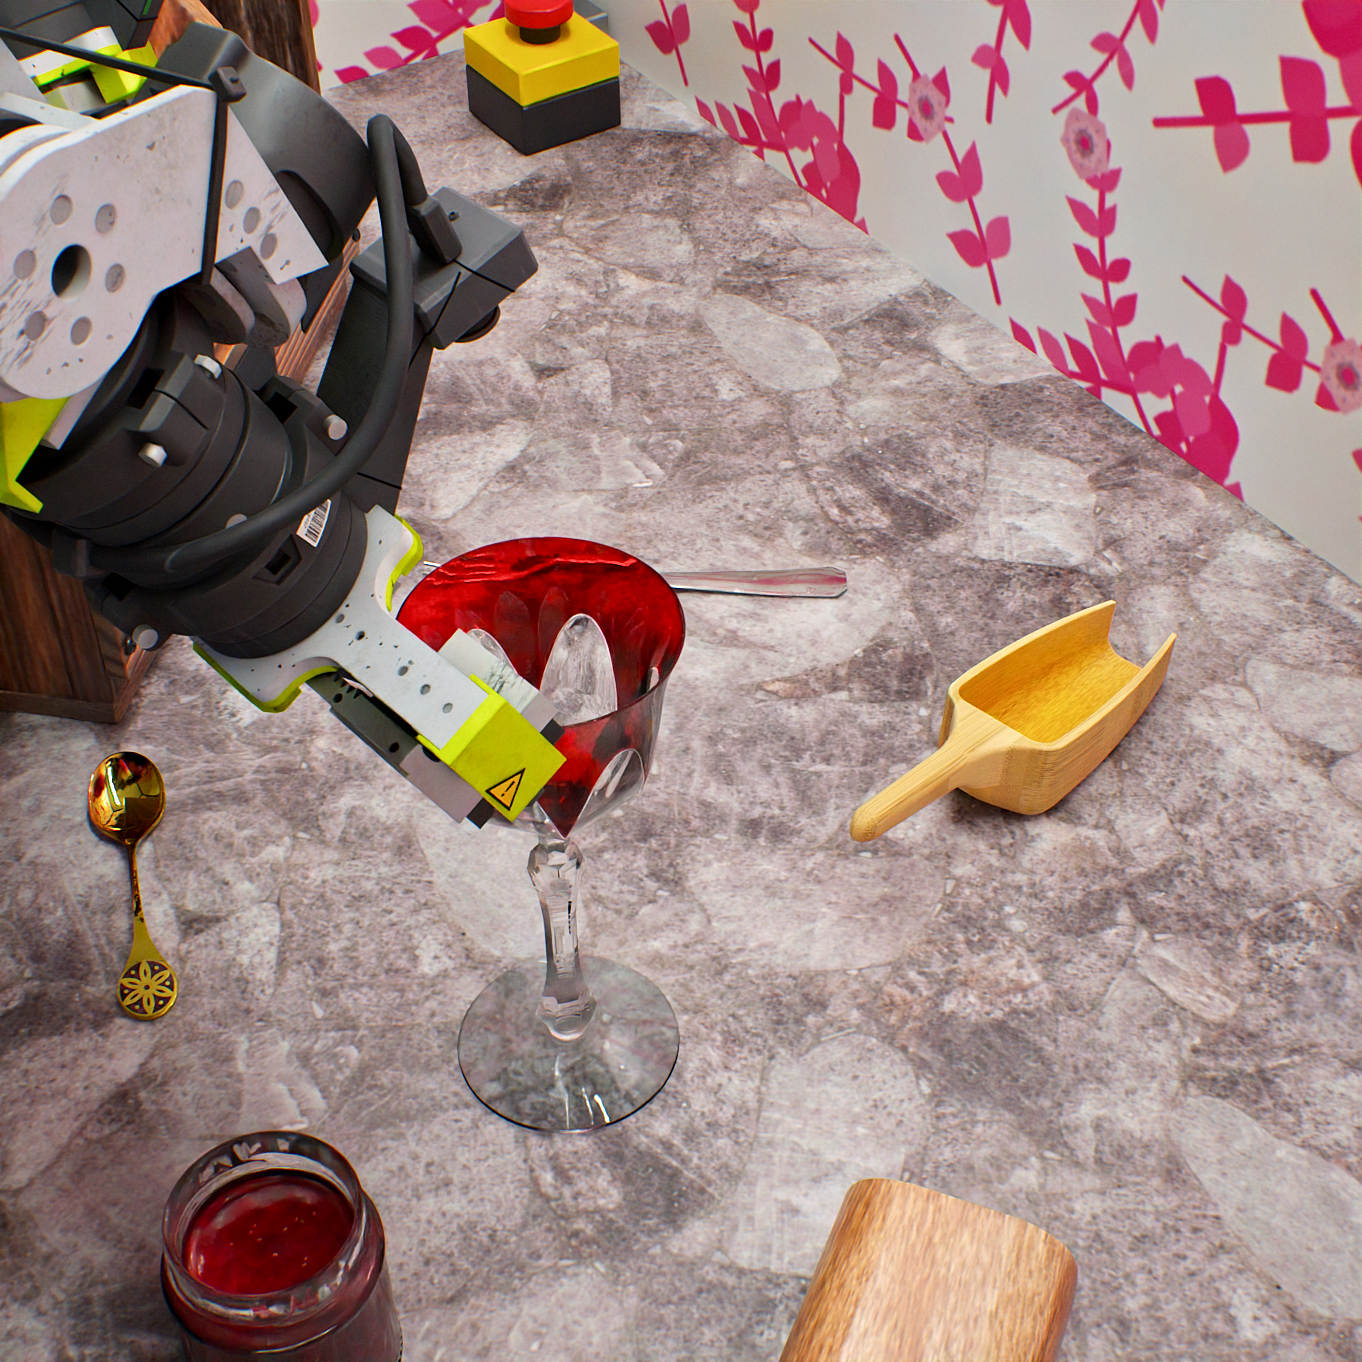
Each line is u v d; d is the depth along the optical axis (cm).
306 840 87.6
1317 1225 74.0
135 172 45.8
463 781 56.8
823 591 98.4
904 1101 77.9
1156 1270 72.7
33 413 48.8
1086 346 108.7
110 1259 73.4
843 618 97.3
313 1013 81.1
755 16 122.3
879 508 103.1
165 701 93.7
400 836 87.7
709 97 129.8
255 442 53.4
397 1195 75.2
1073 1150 76.3
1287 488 100.3
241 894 85.5
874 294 116.8
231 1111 77.9
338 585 56.6
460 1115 77.6
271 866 86.6
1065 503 103.3
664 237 121.3
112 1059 79.6
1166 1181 75.3
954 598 98.3
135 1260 73.4
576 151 128.4
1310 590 98.4
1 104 50.6
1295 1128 76.9
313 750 91.4
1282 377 97.7
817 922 84.2
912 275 118.1
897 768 90.3
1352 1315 71.4
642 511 103.1
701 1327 71.3
